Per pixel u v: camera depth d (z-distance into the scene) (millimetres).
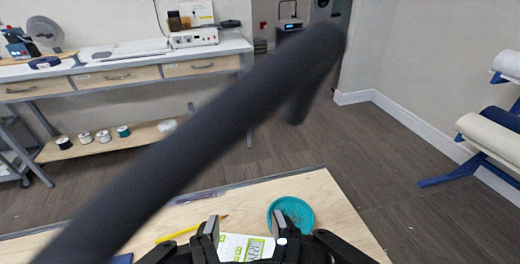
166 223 500
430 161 1806
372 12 2028
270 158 1921
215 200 543
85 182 1799
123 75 1417
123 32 1658
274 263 101
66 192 1726
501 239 1297
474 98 1594
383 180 1676
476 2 1478
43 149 1757
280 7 3865
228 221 497
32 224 1517
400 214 1450
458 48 1633
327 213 501
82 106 1892
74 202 1646
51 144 1804
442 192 1568
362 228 470
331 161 1858
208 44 1500
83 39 1624
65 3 1486
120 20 1612
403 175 1705
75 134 1900
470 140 1349
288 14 3962
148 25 1670
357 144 2011
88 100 1876
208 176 1788
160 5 1617
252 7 3760
